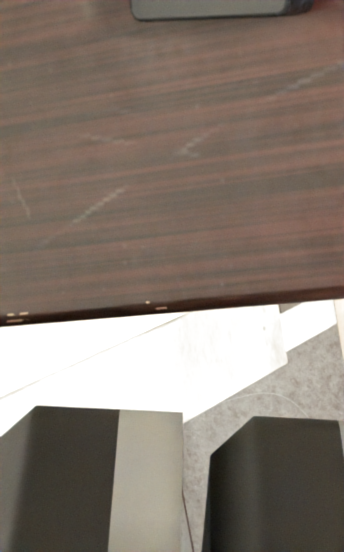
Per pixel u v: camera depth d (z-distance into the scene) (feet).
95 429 0.218
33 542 0.195
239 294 0.779
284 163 0.746
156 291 0.804
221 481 0.217
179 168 0.777
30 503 0.202
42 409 0.221
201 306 0.795
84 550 0.195
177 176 0.778
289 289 0.764
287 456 0.215
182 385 2.869
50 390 2.491
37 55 0.801
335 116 0.726
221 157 0.763
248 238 0.767
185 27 0.753
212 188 0.770
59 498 0.203
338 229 0.741
